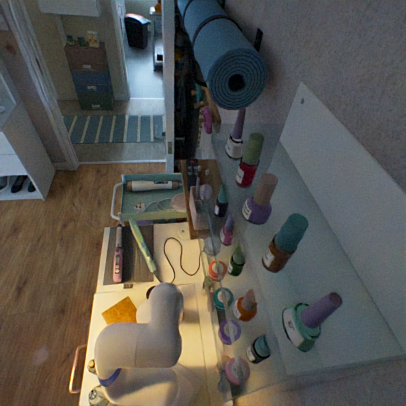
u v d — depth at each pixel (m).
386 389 0.254
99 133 2.992
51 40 2.931
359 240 0.272
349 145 0.279
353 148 0.273
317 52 0.331
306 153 0.362
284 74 0.418
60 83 3.293
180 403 0.732
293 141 0.395
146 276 1.071
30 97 1.965
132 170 2.616
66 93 3.387
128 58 4.616
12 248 1.919
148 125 3.194
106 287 1.028
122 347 0.468
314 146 0.342
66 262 1.882
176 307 0.518
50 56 3.049
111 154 2.758
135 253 1.138
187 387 0.758
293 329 0.214
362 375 0.284
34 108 2.033
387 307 0.242
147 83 3.996
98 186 2.425
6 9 1.547
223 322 0.483
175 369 0.848
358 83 0.267
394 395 0.245
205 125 0.922
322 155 0.326
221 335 0.468
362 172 0.263
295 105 0.383
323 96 0.324
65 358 1.485
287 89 0.411
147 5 5.554
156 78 4.148
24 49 1.712
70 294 1.730
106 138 2.939
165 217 1.273
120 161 2.691
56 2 2.536
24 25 1.663
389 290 0.239
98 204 2.278
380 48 0.239
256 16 0.518
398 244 0.227
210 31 0.486
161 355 0.470
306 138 0.359
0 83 1.862
